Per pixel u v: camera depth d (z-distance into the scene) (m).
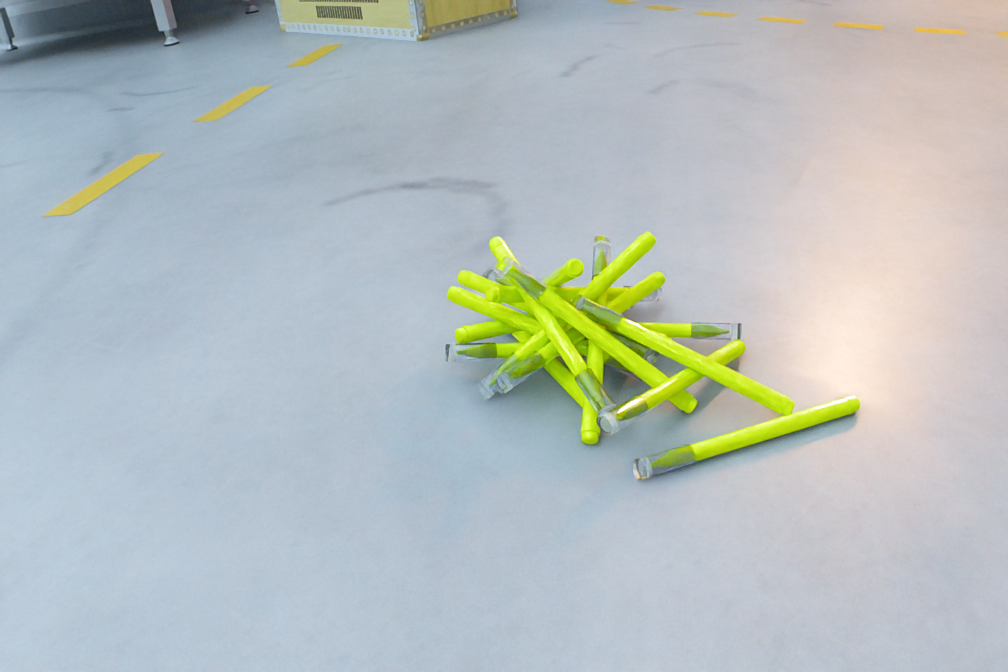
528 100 1.048
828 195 0.681
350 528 0.381
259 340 0.550
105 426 0.475
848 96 0.959
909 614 0.301
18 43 2.752
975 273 0.537
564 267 0.429
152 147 1.060
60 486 0.426
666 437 0.417
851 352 0.467
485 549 0.361
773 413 0.425
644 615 0.319
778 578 0.327
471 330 0.466
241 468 0.428
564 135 0.894
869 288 0.532
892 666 0.281
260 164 0.920
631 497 0.381
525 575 0.345
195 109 1.240
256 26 2.094
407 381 0.488
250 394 0.492
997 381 0.426
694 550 0.347
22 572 0.368
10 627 0.337
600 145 0.851
